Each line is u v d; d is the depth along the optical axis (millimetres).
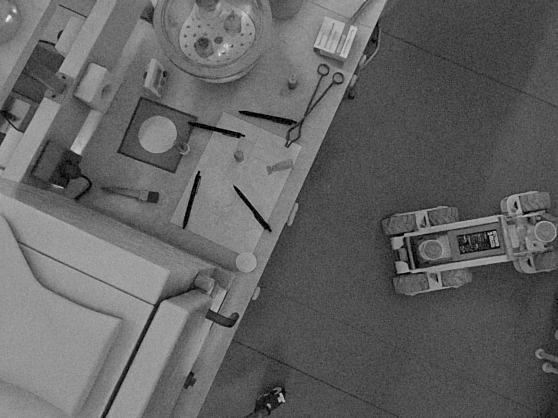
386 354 1784
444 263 1747
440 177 1874
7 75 594
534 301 1818
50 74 821
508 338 1799
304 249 1829
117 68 1066
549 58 1945
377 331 1794
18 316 494
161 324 512
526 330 1804
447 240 1738
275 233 1025
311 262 1823
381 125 1897
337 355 1780
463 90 1921
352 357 1780
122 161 1039
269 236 1024
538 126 1907
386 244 1836
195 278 705
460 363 1784
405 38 1946
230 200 1031
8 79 597
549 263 1710
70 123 936
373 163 1877
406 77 1924
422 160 1881
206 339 973
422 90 1918
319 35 1053
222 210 1028
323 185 1862
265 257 1018
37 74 788
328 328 1792
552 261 1712
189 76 1067
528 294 1821
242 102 1061
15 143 883
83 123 984
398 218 1724
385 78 1922
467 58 1939
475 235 1703
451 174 1876
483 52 1943
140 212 1026
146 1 1014
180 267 600
